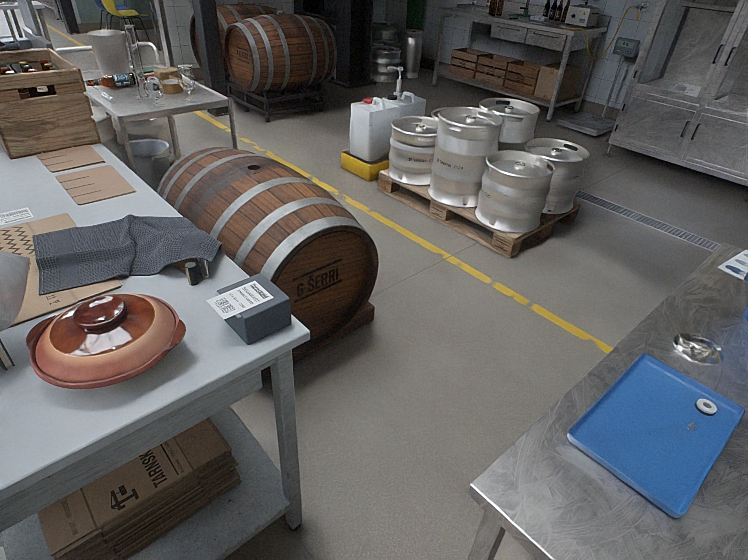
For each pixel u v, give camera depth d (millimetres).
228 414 1654
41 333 900
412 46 6292
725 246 1623
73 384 807
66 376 813
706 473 880
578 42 4959
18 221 1338
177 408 881
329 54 4722
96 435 798
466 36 6365
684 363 1145
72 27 7691
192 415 1029
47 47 2073
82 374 814
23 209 1392
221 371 928
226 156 2049
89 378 815
